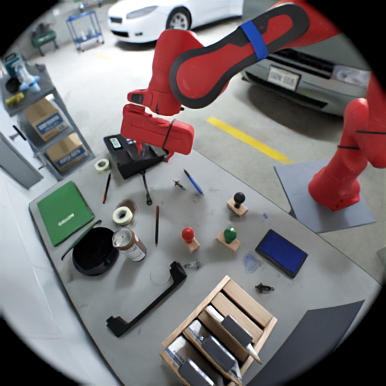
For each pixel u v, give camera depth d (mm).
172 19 3603
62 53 4730
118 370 379
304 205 748
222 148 2010
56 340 320
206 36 4114
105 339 420
